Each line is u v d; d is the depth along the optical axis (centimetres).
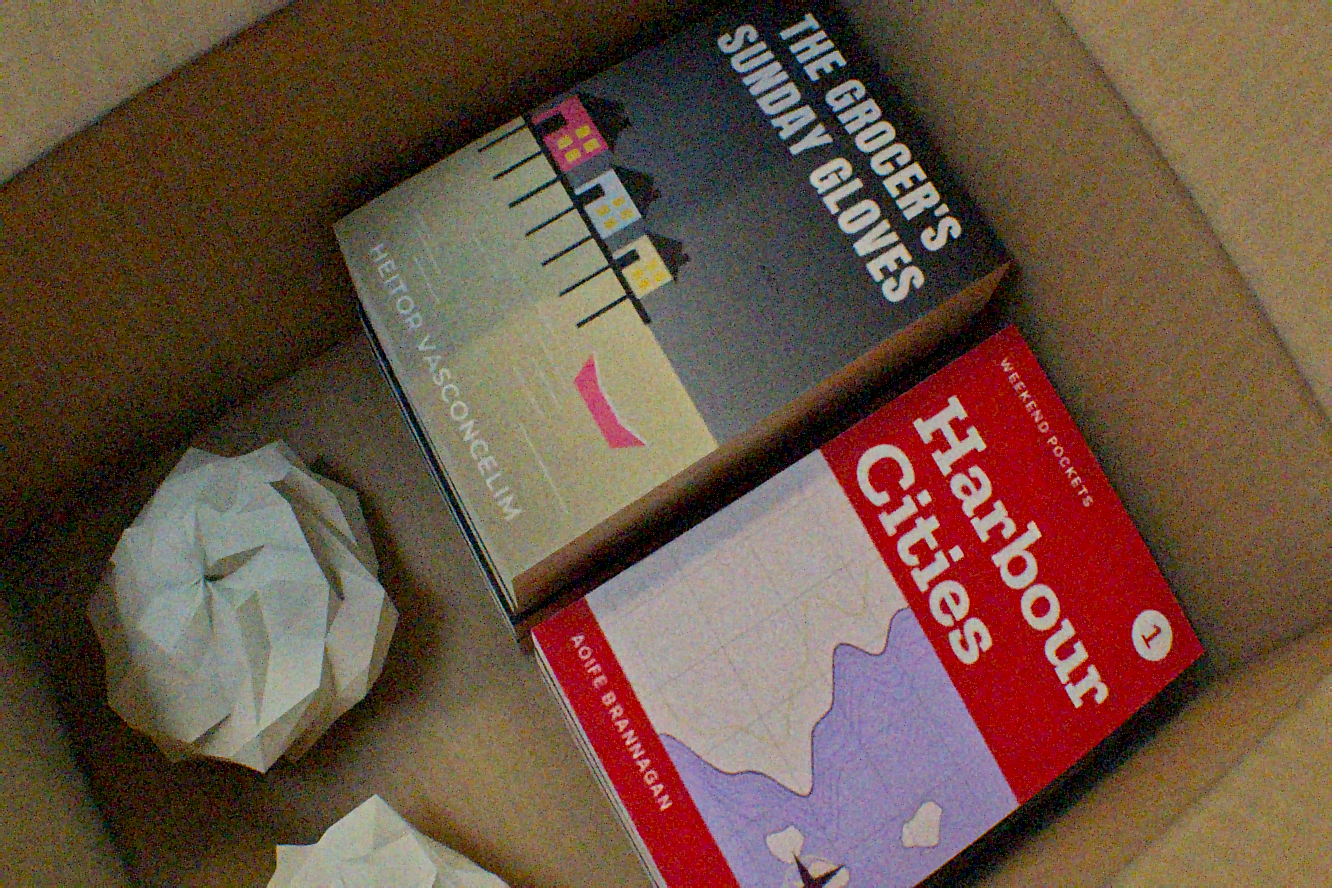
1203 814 26.8
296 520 42.8
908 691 39.8
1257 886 23.5
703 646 40.0
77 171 32.4
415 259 40.8
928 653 40.2
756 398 39.9
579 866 45.0
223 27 32.1
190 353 44.1
